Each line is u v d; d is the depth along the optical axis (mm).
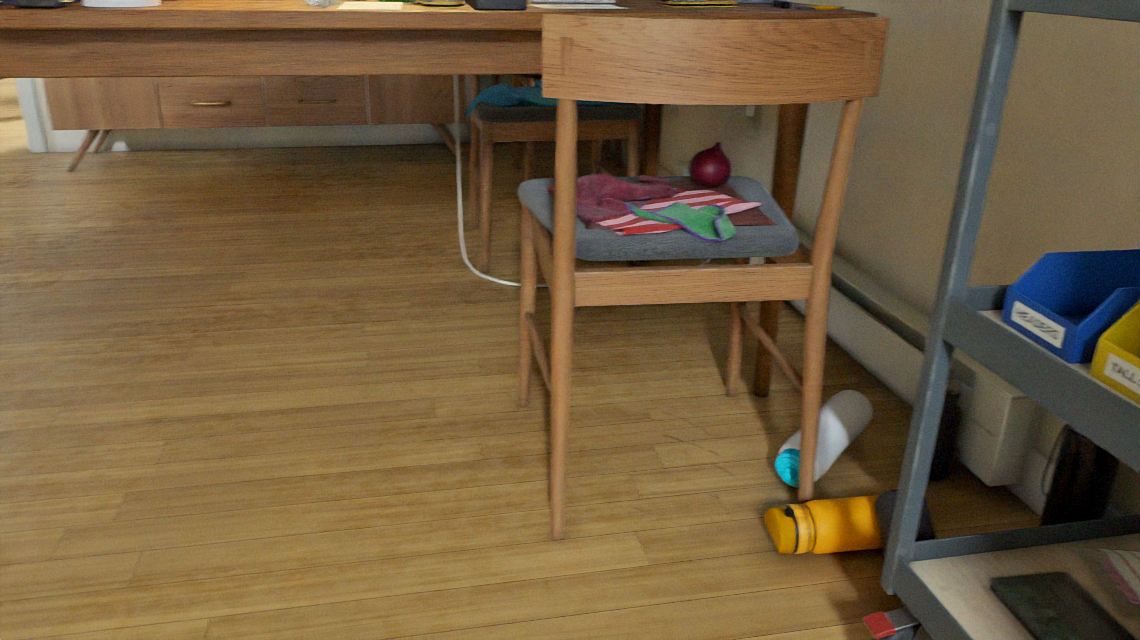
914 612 1011
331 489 1464
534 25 1373
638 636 1162
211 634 1151
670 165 3203
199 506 1413
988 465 1457
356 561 1293
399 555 1308
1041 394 790
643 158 2456
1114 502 1289
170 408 1710
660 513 1418
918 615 1004
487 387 1816
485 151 2333
